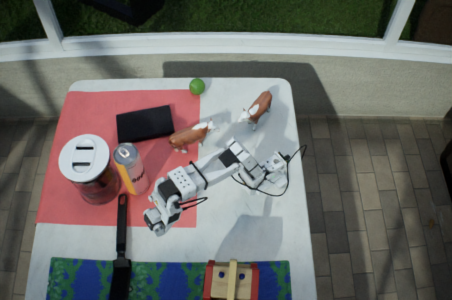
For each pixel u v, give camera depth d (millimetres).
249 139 1017
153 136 995
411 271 1561
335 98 1887
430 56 1661
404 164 1862
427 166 1861
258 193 925
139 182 864
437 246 1625
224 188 937
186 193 649
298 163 984
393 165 1856
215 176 686
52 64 1596
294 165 980
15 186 1696
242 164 768
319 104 1926
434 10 1998
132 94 1082
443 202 1751
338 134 1943
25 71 1617
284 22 2377
